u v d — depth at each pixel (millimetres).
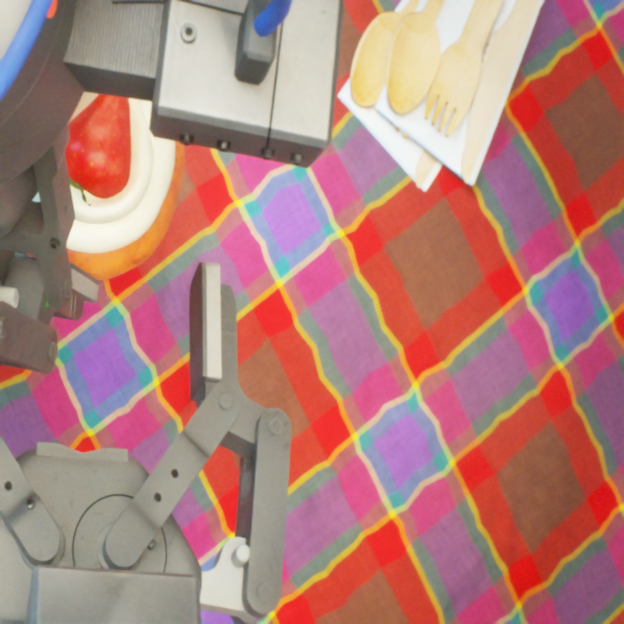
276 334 586
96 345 585
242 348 585
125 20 248
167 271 587
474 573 581
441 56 577
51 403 584
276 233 588
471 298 587
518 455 583
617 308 587
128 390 584
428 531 582
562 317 587
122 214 379
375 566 581
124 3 248
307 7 239
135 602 258
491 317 586
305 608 580
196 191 589
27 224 334
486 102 576
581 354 586
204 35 240
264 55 222
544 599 580
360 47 582
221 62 240
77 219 381
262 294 587
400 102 570
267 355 585
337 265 587
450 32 581
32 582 259
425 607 580
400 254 587
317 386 585
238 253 587
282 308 586
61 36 249
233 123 240
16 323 312
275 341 586
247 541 358
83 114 375
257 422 369
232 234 588
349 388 585
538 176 586
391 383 585
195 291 391
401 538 582
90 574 260
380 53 587
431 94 572
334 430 584
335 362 585
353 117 590
